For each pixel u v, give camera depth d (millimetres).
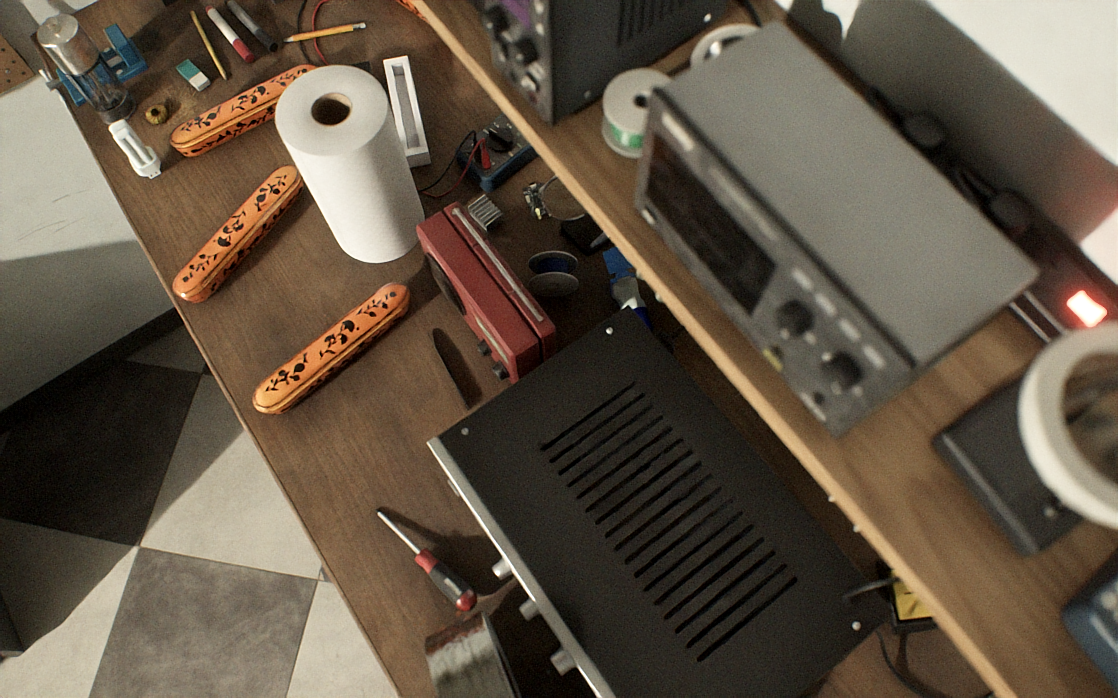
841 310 457
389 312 981
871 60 670
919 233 467
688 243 582
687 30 688
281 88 1119
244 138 1134
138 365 1980
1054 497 516
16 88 1288
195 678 1691
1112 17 476
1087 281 574
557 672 849
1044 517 515
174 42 1209
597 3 581
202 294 1012
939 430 564
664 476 818
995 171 623
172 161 1121
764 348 570
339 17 1221
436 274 966
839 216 473
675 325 1006
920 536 536
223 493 1848
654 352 873
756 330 565
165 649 1715
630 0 604
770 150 492
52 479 1868
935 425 566
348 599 883
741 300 558
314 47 1198
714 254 556
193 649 1714
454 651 738
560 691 842
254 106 1110
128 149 1040
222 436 1903
